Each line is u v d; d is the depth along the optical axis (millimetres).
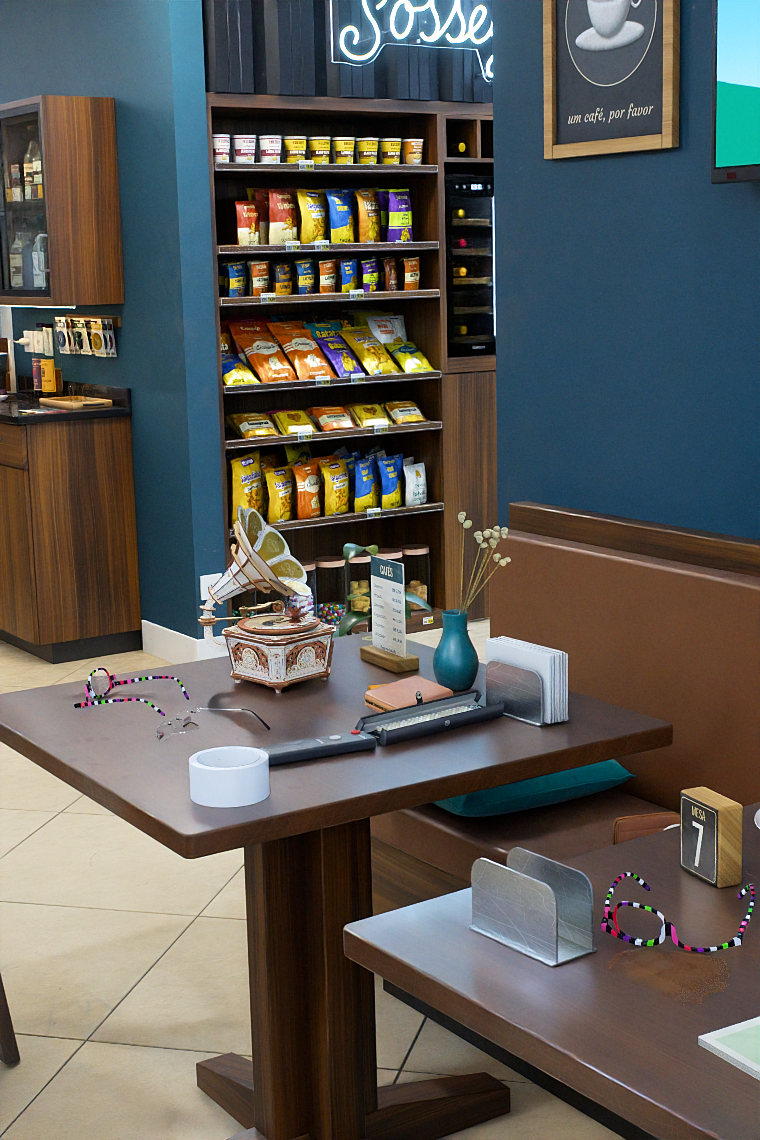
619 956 1605
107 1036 3108
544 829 2828
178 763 2255
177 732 2403
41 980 3358
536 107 3169
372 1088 2633
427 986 1578
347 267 5990
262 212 5838
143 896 3788
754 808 2019
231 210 6133
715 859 1764
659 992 1526
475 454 6394
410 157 6099
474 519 6435
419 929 1682
